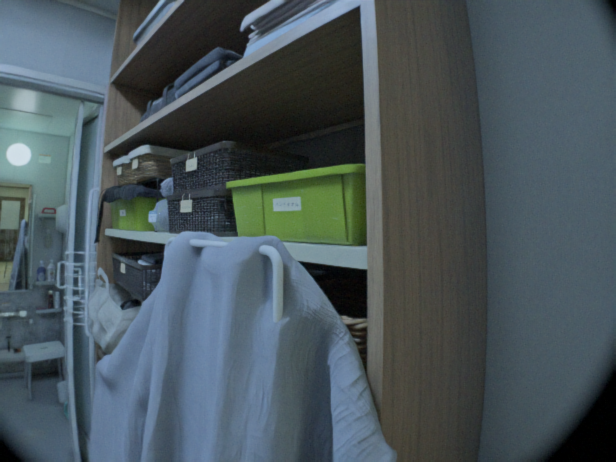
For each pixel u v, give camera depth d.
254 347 0.360
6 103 1.982
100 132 1.584
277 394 0.336
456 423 0.470
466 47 0.611
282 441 0.324
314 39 0.468
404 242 0.371
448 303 0.453
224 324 0.369
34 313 2.559
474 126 0.595
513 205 0.578
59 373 2.437
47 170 2.722
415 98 0.419
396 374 0.344
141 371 0.516
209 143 1.095
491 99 0.618
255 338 0.362
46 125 2.490
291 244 0.474
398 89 0.387
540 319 0.526
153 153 0.975
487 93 0.624
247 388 0.350
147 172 0.985
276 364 0.343
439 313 0.429
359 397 0.314
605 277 0.458
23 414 1.868
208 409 0.417
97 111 1.614
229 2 0.804
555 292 0.514
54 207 2.744
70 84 1.410
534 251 0.546
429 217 0.422
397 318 0.350
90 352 1.469
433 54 0.479
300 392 0.360
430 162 0.436
